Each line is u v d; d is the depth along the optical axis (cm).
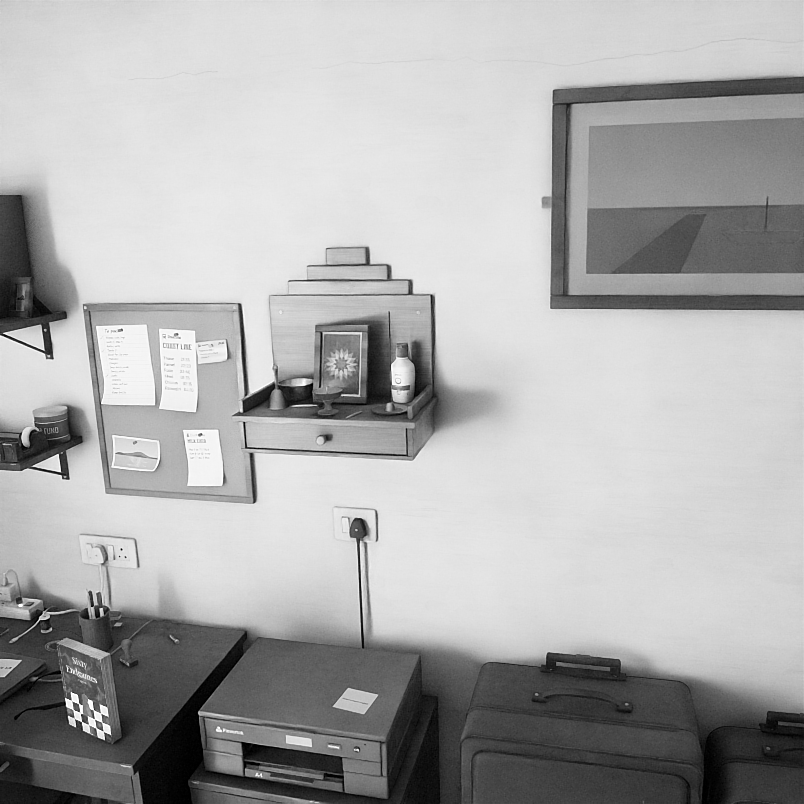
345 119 180.1
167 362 204.3
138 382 207.9
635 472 183.3
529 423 186.5
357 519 201.3
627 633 193.0
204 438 207.0
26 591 235.3
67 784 171.8
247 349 199.3
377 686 182.2
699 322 172.2
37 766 172.7
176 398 205.6
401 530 201.0
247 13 179.6
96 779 169.4
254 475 207.3
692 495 181.4
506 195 175.6
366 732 166.2
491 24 168.0
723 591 184.9
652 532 185.6
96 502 221.5
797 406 171.3
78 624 219.2
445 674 207.8
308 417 174.3
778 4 154.4
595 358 179.3
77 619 221.9
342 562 207.2
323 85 179.4
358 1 173.3
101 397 211.8
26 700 184.8
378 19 173.2
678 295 170.5
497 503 193.1
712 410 175.9
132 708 181.1
